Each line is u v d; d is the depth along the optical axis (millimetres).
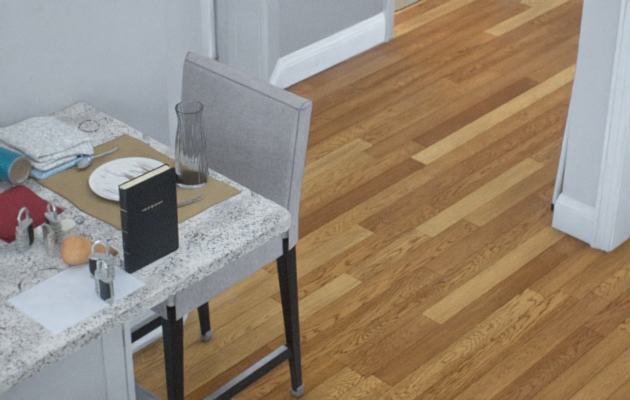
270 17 5280
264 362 3718
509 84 5698
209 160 3676
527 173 5047
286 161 3480
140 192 2806
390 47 6001
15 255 2927
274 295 4339
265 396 3902
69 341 2668
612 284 4424
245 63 5142
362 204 4835
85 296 2797
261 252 3498
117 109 3683
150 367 4009
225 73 3578
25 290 2814
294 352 3801
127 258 2855
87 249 2872
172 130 3903
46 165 3204
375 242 4620
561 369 4033
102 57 3575
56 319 2727
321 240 4625
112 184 3179
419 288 4386
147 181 2810
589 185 4559
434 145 5224
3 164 3110
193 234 3011
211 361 4039
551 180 5005
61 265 2896
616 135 4384
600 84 4376
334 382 3962
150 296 2807
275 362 3754
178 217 3066
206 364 4026
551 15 6341
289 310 3712
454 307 4298
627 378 4001
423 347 4115
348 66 5825
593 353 4103
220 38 5106
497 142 5253
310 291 4362
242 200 3141
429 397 3910
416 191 4920
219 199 3137
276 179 3518
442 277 4443
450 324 4219
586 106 4448
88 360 3146
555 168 5083
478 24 6237
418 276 4446
